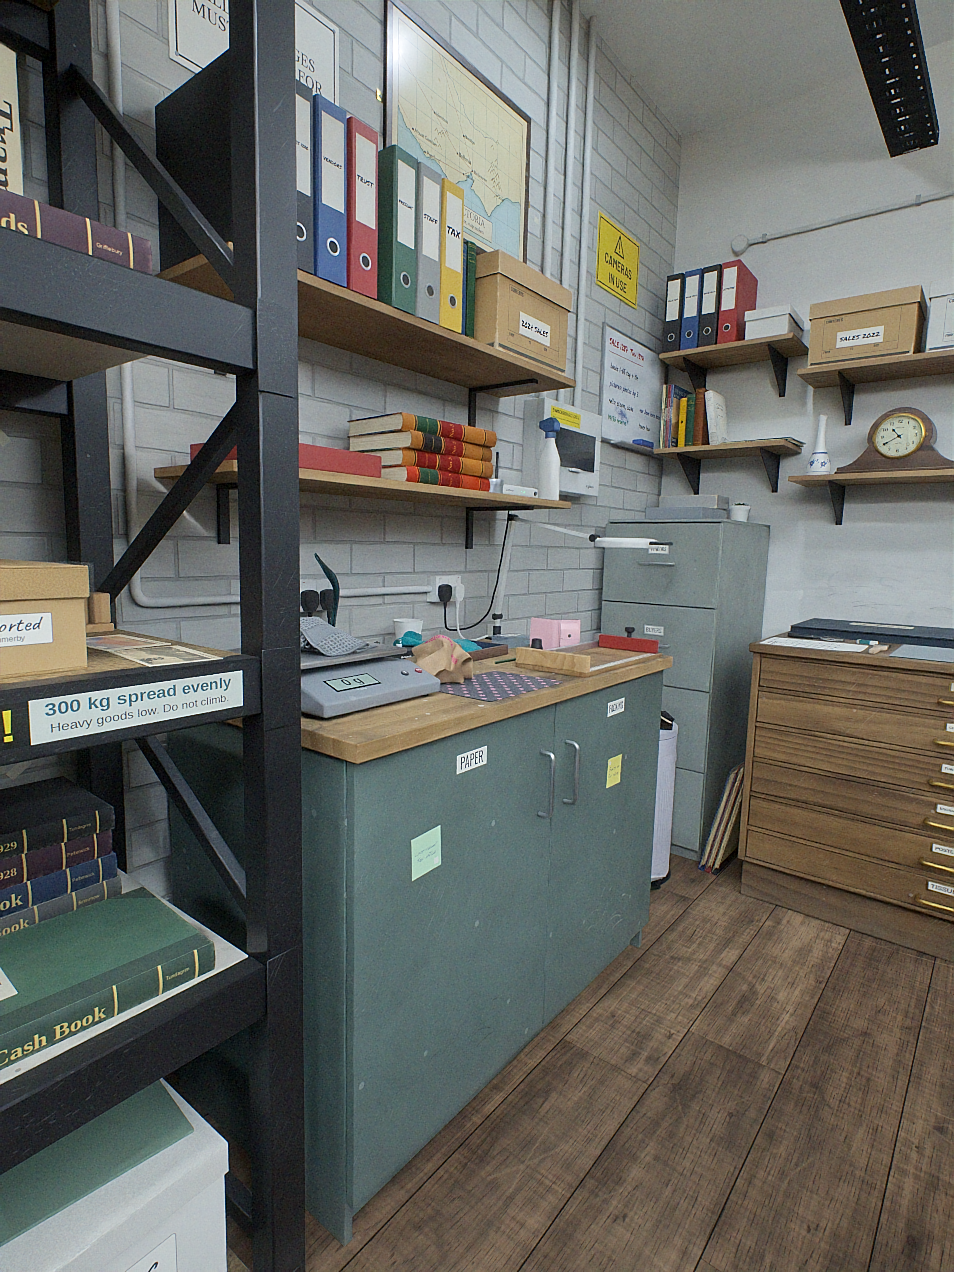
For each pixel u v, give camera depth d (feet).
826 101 8.938
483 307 5.801
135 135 3.390
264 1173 3.257
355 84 5.474
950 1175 4.394
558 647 6.131
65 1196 2.853
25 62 3.752
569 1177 4.316
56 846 3.383
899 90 7.283
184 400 4.634
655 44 8.281
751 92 9.103
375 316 4.788
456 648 5.040
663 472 10.730
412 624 6.041
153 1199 2.876
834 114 8.895
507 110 6.910
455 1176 4.304
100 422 3.972
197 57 4.464
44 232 2.249
